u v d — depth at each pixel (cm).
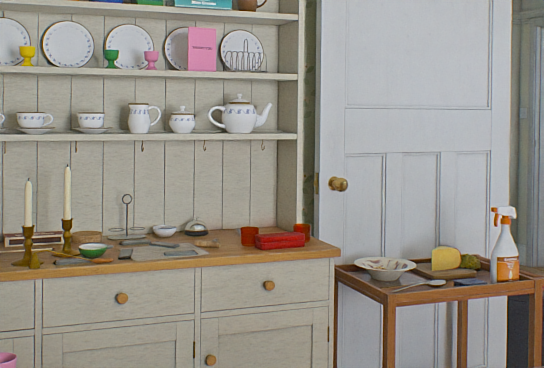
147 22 241.1
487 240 289.0
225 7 230.7
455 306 283.1
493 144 289.1
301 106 242.0
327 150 254.1
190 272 204.9
